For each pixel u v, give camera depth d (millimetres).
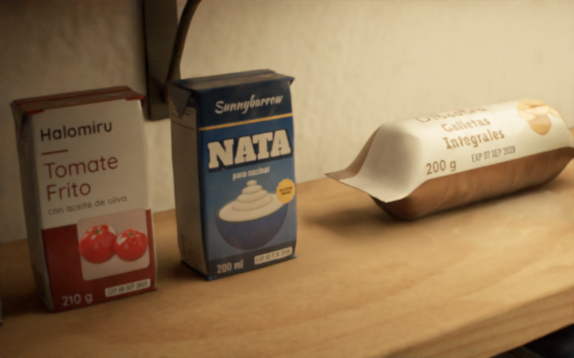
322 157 646
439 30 680
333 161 653
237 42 583
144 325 409
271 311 424
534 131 573
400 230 533
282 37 602
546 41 753
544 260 479
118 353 381
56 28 511
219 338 396
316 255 495
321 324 409
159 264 485
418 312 419
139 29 541
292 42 607
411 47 668
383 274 466
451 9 682
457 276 461
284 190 474
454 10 684
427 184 520
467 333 409
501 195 581
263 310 425
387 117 672
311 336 397
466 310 419
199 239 456
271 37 597
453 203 546
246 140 451
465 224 541
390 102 670
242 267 470
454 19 686
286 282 458
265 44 595
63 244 413
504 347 429
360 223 547
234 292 446
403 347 387
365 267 476
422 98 687
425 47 676
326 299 436
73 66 523
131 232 432
